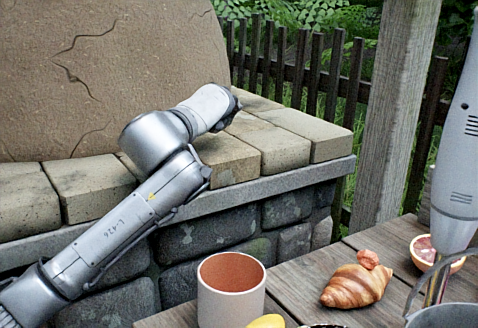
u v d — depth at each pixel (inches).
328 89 66.06
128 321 31.31
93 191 25.70
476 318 14.31
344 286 22.10
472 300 23.13
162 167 23.95
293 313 22.01
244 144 33.11
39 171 28.14
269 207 35.16
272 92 168.89
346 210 69.02
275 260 38.52
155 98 31.95
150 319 21.36
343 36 62.04
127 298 30.51
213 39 37.37
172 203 23.95
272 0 163.16
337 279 22.49
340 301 21.70
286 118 39.48
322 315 21.86
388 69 30.33
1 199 24.25
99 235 23.11
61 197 25.16
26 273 22.10
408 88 30.15
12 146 28.62
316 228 39.82
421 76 30.45
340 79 64.85
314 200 38.48
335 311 22.14
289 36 293.77
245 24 81.92
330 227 40.46
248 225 34.46
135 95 30.81
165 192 23.78
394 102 30.42
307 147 33.98
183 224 30.93
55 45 28.06
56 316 28.46
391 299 23.07
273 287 23.77
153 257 31.24
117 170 28.20
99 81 29.26
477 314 14.26
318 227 39.87
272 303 22.59
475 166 14.14
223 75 39.34
